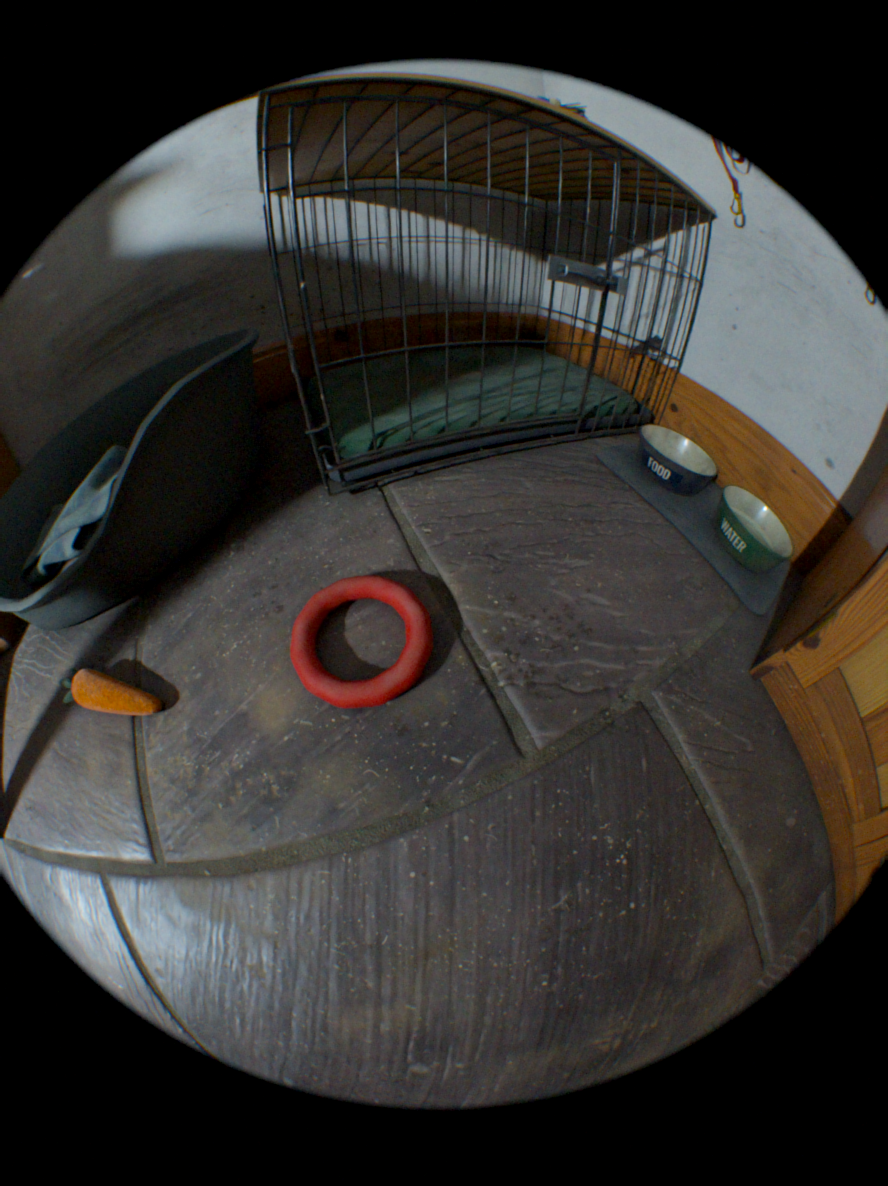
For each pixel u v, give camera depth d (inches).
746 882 5.28
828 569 9.57
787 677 9.29
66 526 11.93
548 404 20.95
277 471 21.08
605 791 9.40
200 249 12.46
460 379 24.31
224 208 10.01
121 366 16.43
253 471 19.14
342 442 18.03
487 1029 3.36
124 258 7.81
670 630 13.22
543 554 16.00
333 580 15.20
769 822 6.66
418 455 18.63
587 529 17.12
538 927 6.49
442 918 6.95
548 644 13.07
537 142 5.43
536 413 20.19
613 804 9.06
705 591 14.54
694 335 16.56
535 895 7.33
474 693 11.98
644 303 18.93
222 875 7.12
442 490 19.07
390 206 16.51
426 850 8.55
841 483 9.65
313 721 11.28
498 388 22.86
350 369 26.88
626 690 11.77
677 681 11.71
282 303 8.84
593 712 11.30
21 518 12.01
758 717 9.98
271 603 14.43
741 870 5.82
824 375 7.35
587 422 21.80
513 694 11.90
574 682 12.03
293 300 21.67
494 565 15.60
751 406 15.19
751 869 5.54
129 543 11.82
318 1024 3.06
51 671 10.85
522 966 5.45
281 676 12.30
